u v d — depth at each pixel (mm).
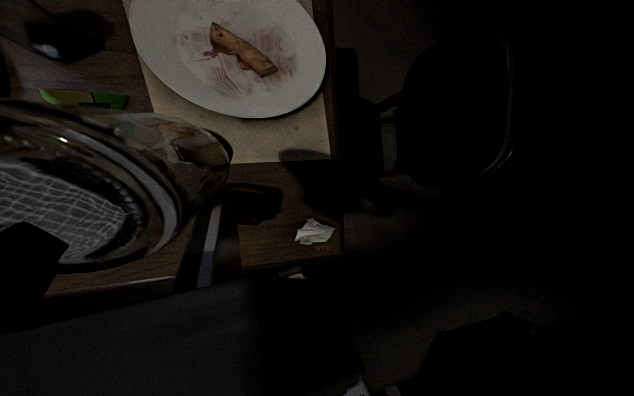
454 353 1494
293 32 346
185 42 311
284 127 377
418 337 1603
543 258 1881
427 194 1399
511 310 1877
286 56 352
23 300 65
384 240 1364
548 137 1635
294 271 890
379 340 1497
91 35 287
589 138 1779
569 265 2017
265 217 395
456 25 1249
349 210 1256
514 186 1620
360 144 723
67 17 278
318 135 397
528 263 1832
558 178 1752
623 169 1155
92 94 270
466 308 1702
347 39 1087
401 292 1479
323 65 357
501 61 393
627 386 1544
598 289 2251
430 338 1642
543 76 1513
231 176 367
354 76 1129
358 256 1328
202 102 318
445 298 1614
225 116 348
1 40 265
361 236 1310
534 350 1891
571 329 2126
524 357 1759
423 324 1594
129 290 999
